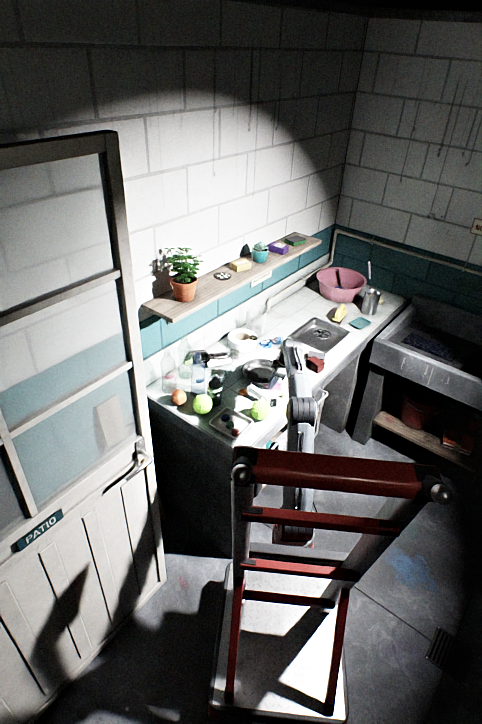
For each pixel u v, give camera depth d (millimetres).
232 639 1667
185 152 1809
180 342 2251
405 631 2144
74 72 1345
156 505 1895
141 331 2012
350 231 3098
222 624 1945
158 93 1602
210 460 2064
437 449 2801
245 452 945
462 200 2590
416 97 2503
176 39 1575
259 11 1829
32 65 1248
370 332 2682
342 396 3009
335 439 3132
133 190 1680
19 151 912
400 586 2319
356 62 2554
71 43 1307
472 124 2401
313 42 2181
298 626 1954
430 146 2568
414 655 2063
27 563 1411
